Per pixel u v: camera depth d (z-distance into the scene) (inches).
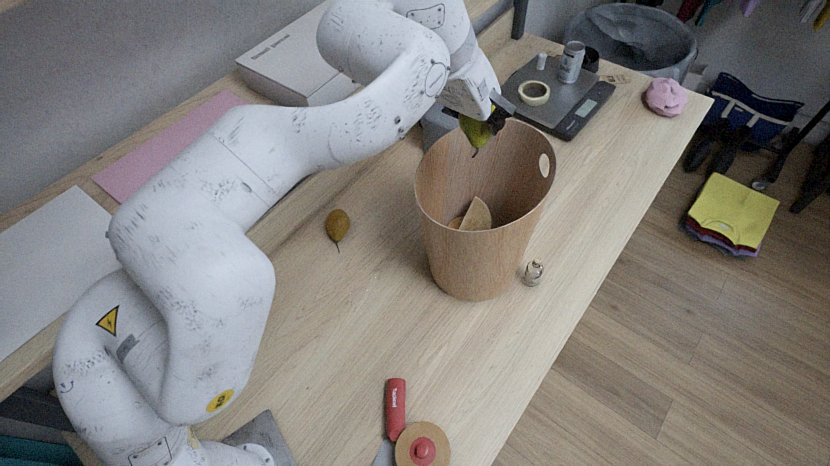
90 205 23.67
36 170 24.77
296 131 13.88
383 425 33.73
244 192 13.87
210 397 14.47
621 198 45.35
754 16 86.87
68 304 20.50
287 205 41.55
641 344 72.03
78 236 22.47
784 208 86.35
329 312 39.37
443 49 15.03
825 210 85.67
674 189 90.23
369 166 49.49
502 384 35.11
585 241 42.53
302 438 33.46
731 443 63.28
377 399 34.86
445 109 45.95
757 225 78.15
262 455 32.17
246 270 12.63
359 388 35.41
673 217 86.24
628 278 79.02
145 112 27.94
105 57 24.69
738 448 62.89
